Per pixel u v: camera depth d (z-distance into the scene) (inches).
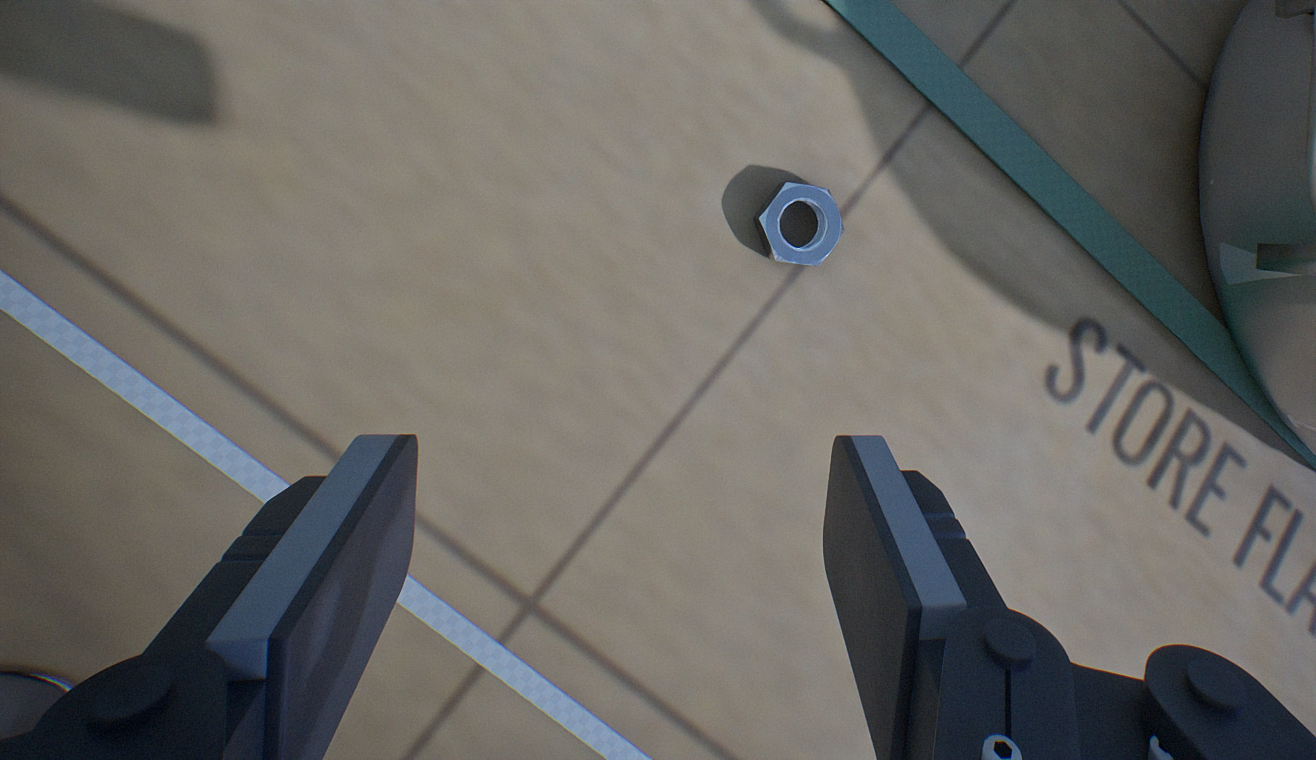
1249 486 11.07
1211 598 10.62
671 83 9.42
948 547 3.84
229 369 7.66
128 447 7.33
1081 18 11.38
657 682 8.40
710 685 8.56
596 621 8.31
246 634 2.74
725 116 9.56
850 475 4.21
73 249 7.43
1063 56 11.19
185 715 2.39
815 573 9.08
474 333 8.37
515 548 8.18
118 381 7.36
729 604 8.74
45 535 7.06
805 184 9.74
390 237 8.26
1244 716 2.79
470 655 7.90
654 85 9.36
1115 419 10.58
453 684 7.83
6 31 7.52
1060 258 10.69
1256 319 10.26
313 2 8.36
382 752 7.58
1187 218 11.43
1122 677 3.15
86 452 7.24
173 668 2.55
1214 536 10.78
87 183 7.53
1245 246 10.26
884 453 4.35
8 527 7.00
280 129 8.09
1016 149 10.62
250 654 2.73
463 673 7.87
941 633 3.25
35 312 7.26
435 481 8.05
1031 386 10.27
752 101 9.70
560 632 8.19
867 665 3.66
